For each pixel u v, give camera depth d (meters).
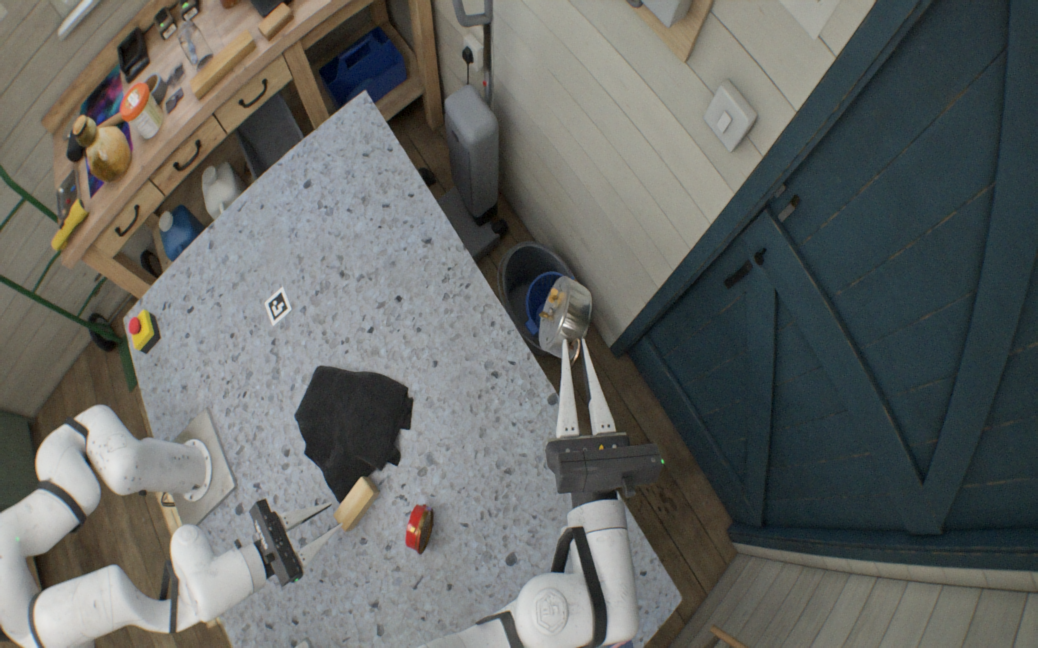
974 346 0.460
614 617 0.411
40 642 0.363
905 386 0.651
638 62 0.877
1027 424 0.398
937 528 0.644
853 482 0.901
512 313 1.650
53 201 1.217
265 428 0.937
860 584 0.906
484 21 1.084
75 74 1.036
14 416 1.481
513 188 1.877
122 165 0.980
